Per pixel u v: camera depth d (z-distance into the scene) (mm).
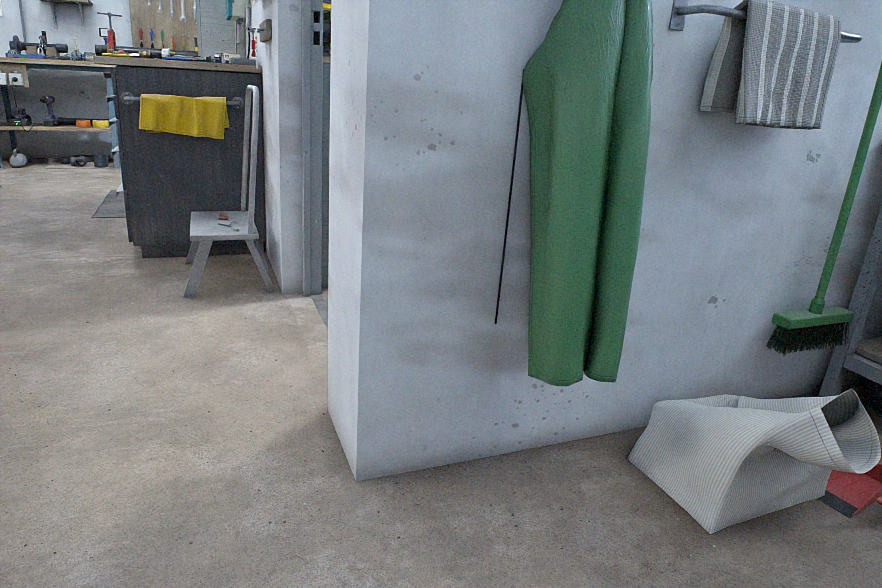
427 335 1170
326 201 2253
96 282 2243
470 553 1060
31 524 1037
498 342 1244
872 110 1338
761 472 1170
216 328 1918
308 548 1043
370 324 1113
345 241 1173
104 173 4558
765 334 1583
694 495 1202
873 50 1364
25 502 1089
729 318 1501
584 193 1013
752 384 1641
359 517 1129
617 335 1091
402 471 1270
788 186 1413
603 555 1076
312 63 1984
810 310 1518
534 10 1016
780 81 1161
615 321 1080
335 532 1086
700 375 1537
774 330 1592
